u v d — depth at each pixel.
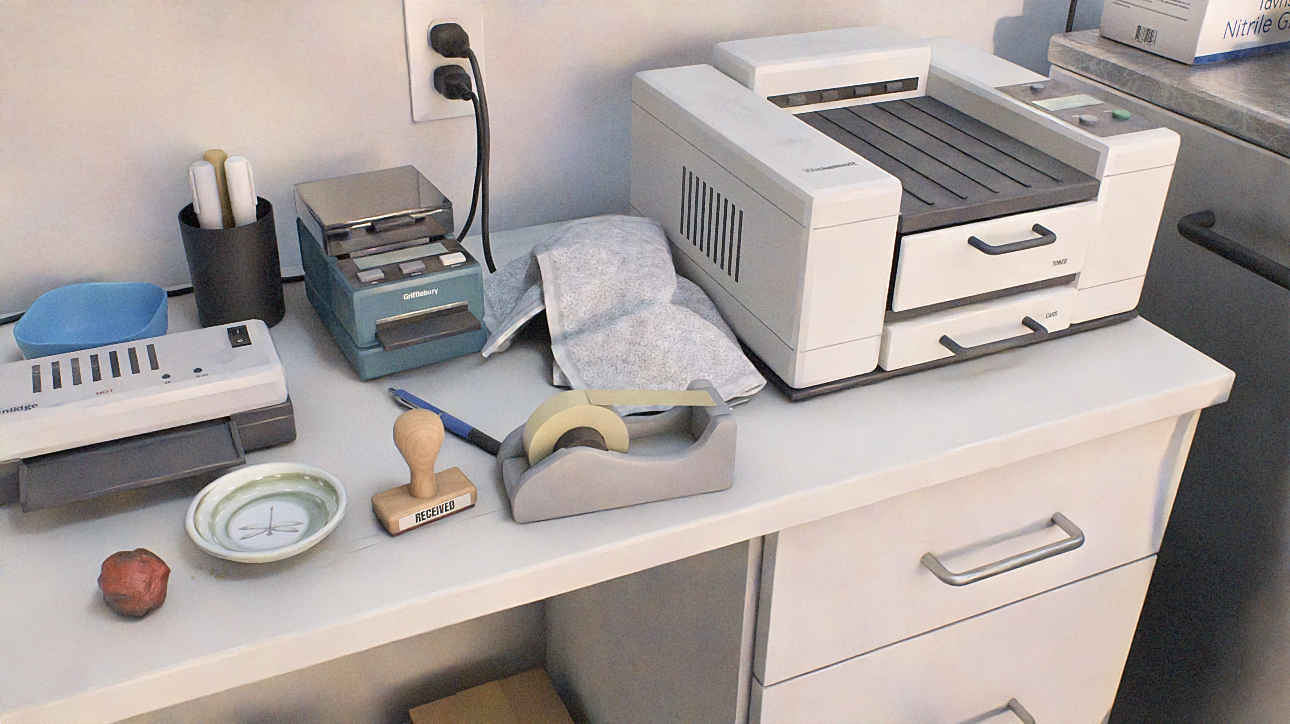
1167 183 0.954
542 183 1.173
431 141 1.105
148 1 0.950
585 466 0.758
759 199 0.876
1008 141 0.989
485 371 0.932
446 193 1.135
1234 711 1.188
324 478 0.773
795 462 0.833
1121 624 1.095
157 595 0.683
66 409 0.762
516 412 0.882
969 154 0.958
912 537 0.907
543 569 0.736
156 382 0.788
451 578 0.723
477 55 1.080
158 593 0.684
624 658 1.181
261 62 1.008
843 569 0.890
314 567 0.729
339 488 0.760
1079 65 1.200
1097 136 0.924
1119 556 1.040
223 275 0.942
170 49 0.974
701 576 0.958
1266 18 1.150
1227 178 1.072
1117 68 1.156
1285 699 1.128
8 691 0.639
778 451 0.845
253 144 1.038
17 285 1.010
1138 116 0.964
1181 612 1.226
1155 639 1.268
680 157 0.983
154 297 0.953
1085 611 1.059
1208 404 0.954
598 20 1.118
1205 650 1.207
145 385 0.785
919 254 0.870
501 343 0.955
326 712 1.375
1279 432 1.075
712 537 0.786
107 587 0.671
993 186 0.904
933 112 1.048
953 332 0.925
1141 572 1.068
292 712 1.354
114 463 0.771
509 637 1.441
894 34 1.091
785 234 0.852
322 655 0.695
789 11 1.200
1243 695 1.174
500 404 0.891
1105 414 0.903
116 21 0.947
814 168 0.852
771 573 0.864
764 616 0.890
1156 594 1.253
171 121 1.000
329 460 0.826
